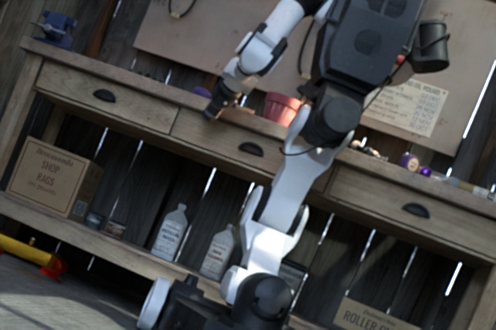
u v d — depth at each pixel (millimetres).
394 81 2758
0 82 4190
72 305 2791
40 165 3471
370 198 2916
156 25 3804
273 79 3600
